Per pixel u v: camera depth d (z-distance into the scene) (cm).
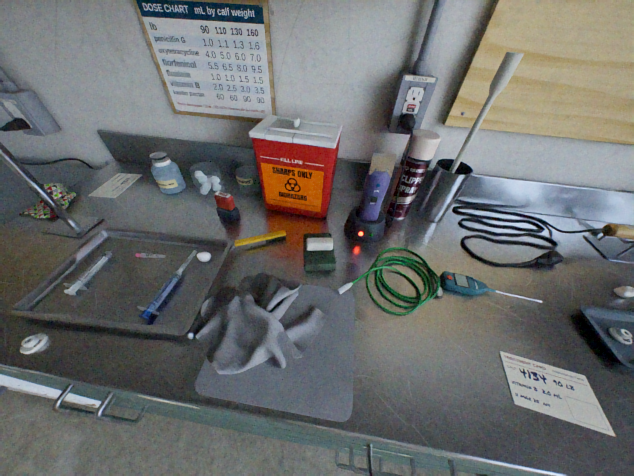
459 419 31.1
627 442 30.3
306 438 55.4
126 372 33.0
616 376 36.1
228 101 58.5
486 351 37.8
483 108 44.9
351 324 39.5
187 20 48.2
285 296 39.5
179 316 39.0
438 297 44.3
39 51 57.6
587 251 56.8
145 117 65.8
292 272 47.3
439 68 48.3
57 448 88.8
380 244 54.6
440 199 56.6
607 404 33.3
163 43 51.7
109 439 91.4
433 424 30.5
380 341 38.1
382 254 52.3
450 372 35.2
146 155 73.3
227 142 67.5
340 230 57.5
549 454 29.0
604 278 50.7
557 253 51.6
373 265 49.0
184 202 62.3
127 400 53.6
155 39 51.4
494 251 55.0
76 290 40.5
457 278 46.2
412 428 30.1
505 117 51.1
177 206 60.9
